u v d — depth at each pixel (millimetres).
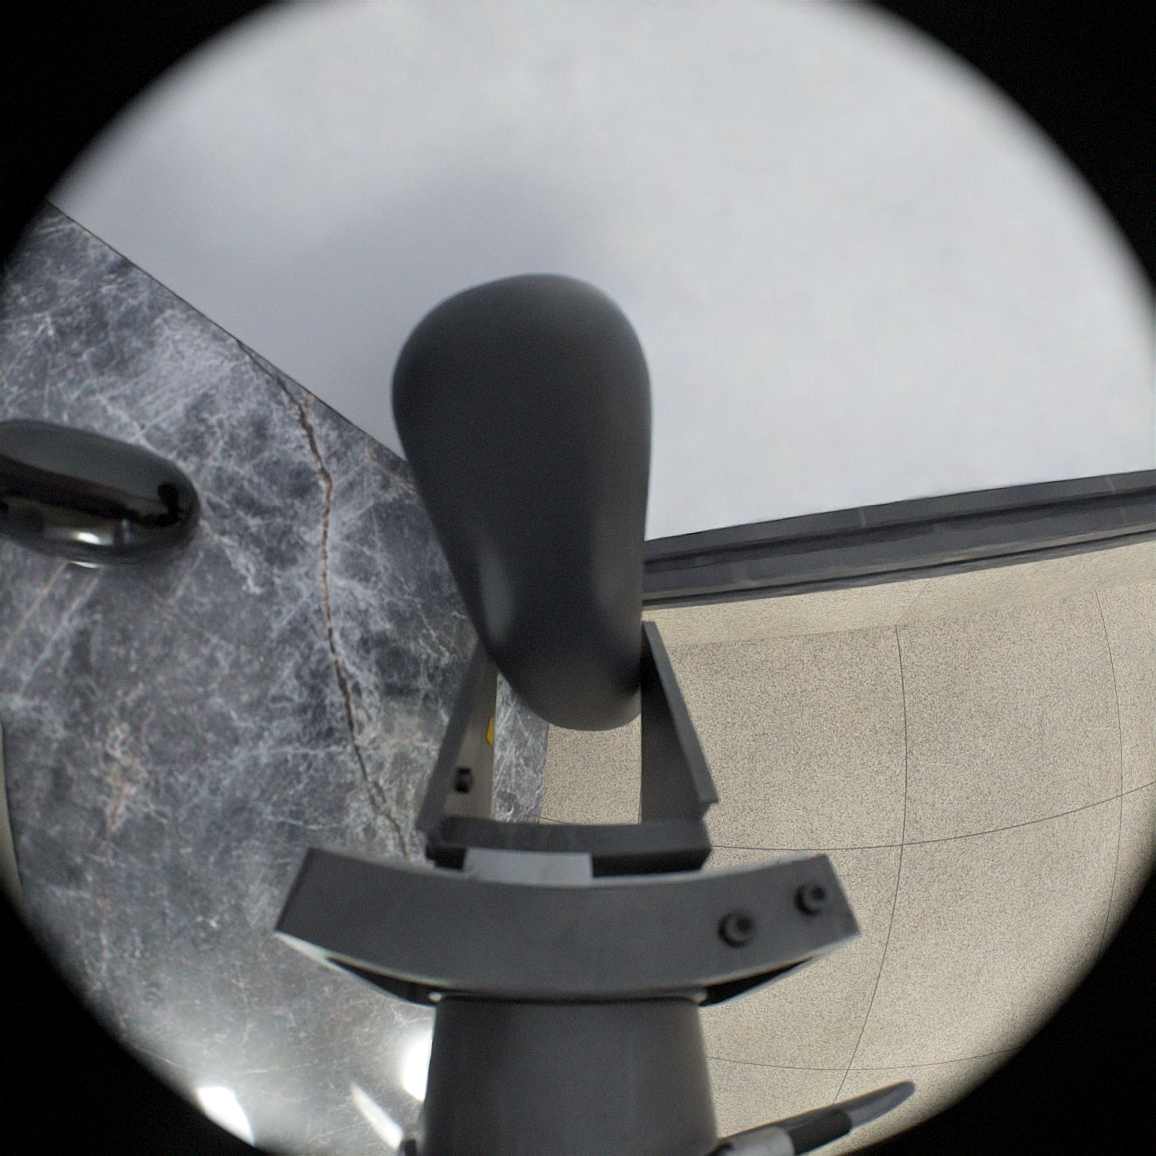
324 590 119
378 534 141
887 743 591
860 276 61
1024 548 100
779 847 622
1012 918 254
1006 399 72
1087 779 268
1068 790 294
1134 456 51
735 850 665
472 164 51
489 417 60
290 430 109
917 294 59
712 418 119
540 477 66
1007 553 112
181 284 61
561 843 62
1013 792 382
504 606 85
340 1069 56
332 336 94
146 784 55
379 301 84
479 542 76
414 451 68
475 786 89
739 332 87
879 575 149
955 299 54
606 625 87
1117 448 56
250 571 96
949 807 460
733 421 119
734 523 178
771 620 698
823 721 684
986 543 108
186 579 77
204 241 52
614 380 58
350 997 79
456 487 69
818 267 63
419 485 74
